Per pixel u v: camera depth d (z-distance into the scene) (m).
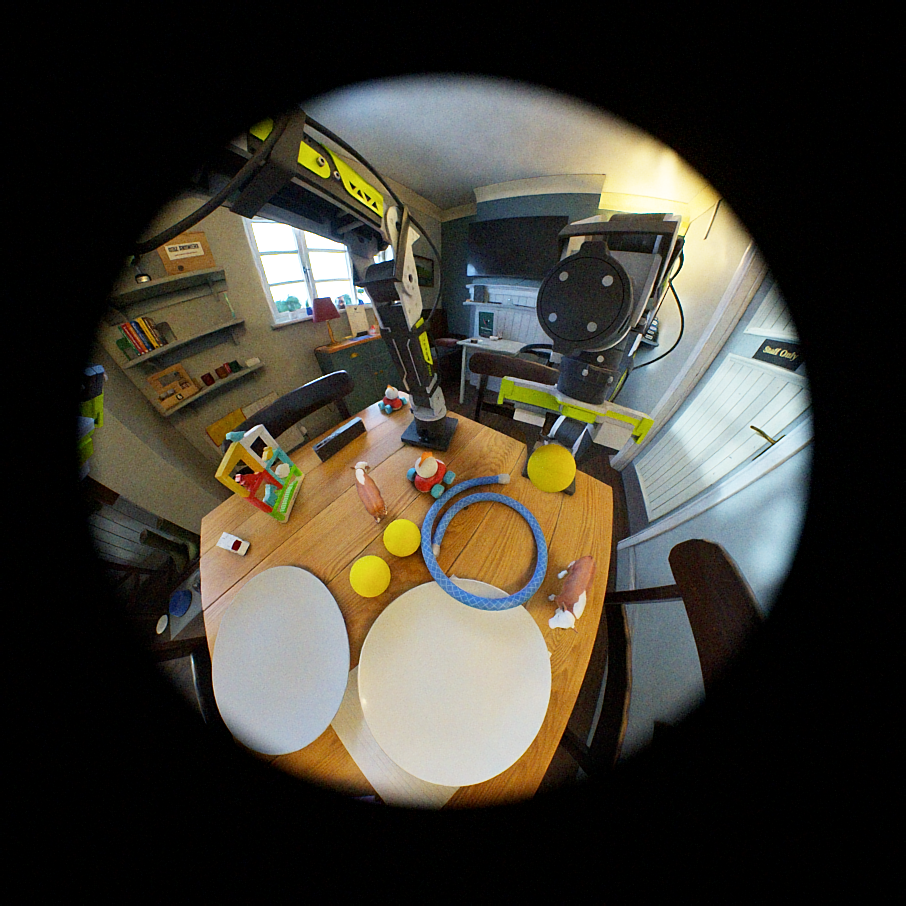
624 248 0.061
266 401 1.009
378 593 0.192
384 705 0.096
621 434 0.138
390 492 0.366
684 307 0.593
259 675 0.086
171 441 0.457
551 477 0.178
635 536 0.698
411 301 0.204
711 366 0.462
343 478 0.389
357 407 1.566
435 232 1.541
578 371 0.129
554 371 0.613
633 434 0.141
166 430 0.442
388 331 0.240
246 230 0.452
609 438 0.147
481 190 0.912
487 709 0.096
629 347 0.198
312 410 0.549
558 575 0.228
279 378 1.092
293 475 0.385
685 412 0.645
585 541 0.267
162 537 0.439
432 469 0.327
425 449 0.467
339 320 1.313
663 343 0.857
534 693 0.101
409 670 0.134
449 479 0.365
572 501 0.338
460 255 1.729
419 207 1.171
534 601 0.205
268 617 0.150
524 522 0.312
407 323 0.221
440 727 0.081
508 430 1.724
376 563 0.213
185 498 0.474
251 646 0.110
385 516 0.324
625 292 0.052
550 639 0.158
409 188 0.901
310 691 0.093
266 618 0.148
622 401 1.469
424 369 0.302
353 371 1.360
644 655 0.265
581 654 0.132
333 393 0.595
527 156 0.468
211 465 0.765
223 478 0.167
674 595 0.134
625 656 0.146
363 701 0.093
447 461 0.436
